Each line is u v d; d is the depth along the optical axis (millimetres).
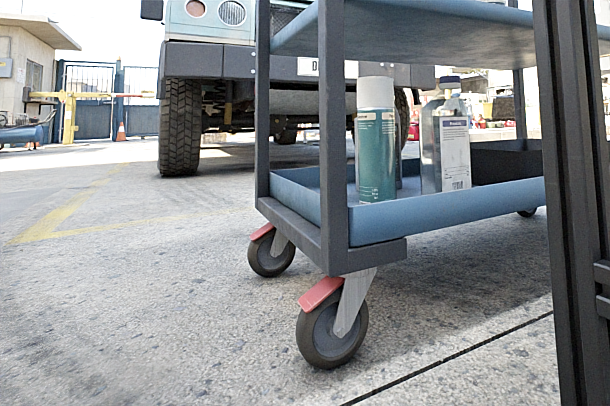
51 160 4041
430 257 883
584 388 284
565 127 296
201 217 1326
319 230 563
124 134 9508
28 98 7098
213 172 2613
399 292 705
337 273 459
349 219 479
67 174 2719
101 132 10162
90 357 534
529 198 647
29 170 3090
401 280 759
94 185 2146
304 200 628
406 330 575
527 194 645
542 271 781
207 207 1488
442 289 713
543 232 1046
